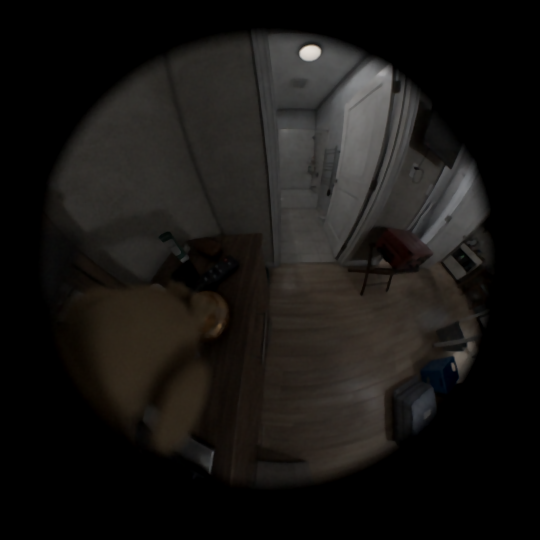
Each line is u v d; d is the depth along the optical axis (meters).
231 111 0.243
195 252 0.367
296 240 1.641
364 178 0.556
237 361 0.134
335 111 0.594
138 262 0.251
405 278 0.794
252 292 0.230
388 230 0.522
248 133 0.348
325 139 1.200
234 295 0.229
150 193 0.262
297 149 1.854
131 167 0.145
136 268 0.242
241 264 0.293
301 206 2.517
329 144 1.168
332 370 0.492
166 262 0.355
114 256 0.159
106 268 0.131
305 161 2.072
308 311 0.893
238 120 0.287
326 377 0.466
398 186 0.341
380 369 0.340
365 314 0.723
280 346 0.717
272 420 0.285
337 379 0.429
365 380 0.337
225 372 0.120
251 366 0.200
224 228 0.913
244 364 0.132
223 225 0.887
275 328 0.834
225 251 0.343
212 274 0.251
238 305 0.211
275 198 0.658
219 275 0.246
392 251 0.502
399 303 0.641
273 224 0.825
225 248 0.355
